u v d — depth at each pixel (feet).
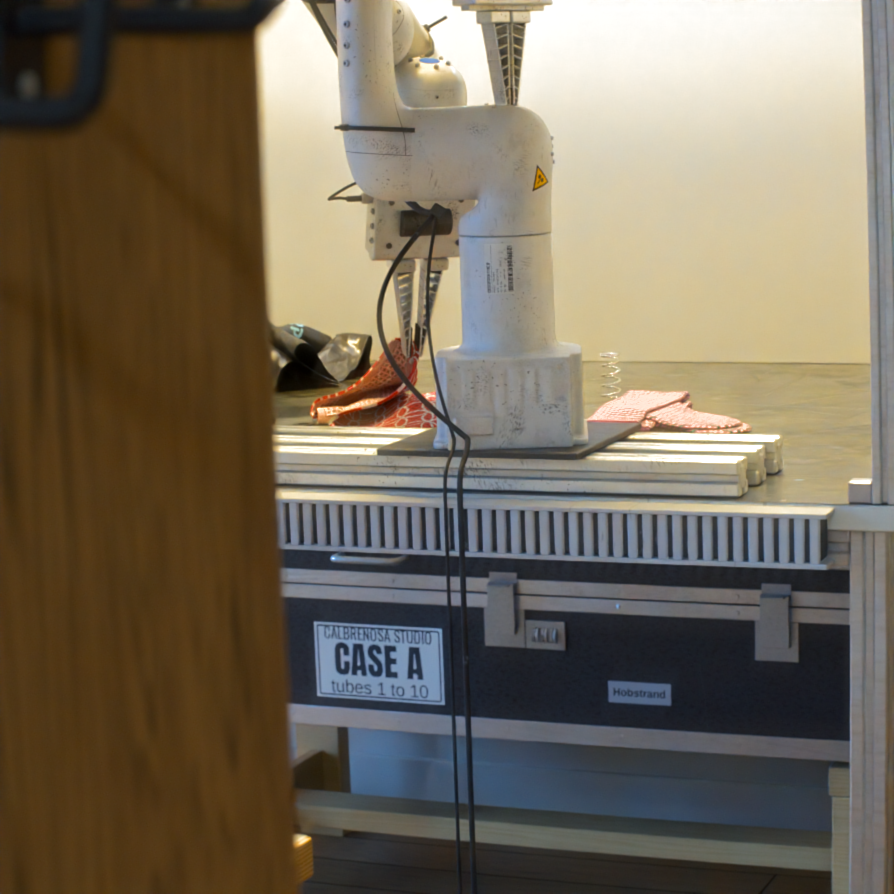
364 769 13.206
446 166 6.501
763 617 10.264
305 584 11.173
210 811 2.200
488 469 6.503
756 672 10.360
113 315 2.025
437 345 9.841
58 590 1.951
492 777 12.903
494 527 6.376
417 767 13.074
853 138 9.062
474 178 6.516
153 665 2.099
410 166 6.505
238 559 2.245
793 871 11.921
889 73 5.890
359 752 13.248
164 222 2.102
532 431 6.463
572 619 10.668
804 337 9.249
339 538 6.550
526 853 12.426
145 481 2.081
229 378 2.222
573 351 6.552
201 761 2.183
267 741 2.306
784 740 10.347
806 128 9.127
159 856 2.112
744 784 12.336
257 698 2.286
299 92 9.916
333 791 12.803
